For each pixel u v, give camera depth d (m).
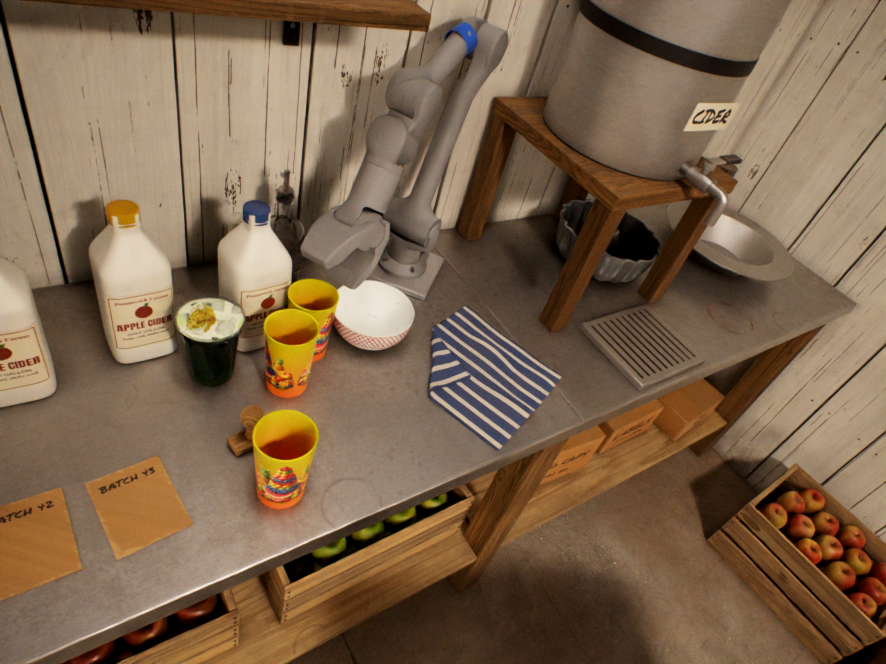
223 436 0.860
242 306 0.909
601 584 1.698
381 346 1.019
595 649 1.557
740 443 2.130
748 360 2.036
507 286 1.312
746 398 1.963
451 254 1.345
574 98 1.072
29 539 0.694
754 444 2.085
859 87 1.599
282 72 0.947
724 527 1.832
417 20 0.770
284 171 0.969
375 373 1.025
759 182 1.871
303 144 1.068
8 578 0.660
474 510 1.532
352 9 0.714
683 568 1.808
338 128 1.072
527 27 1.145
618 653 1.565
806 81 1.702
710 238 1.724
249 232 0.861
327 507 0.822
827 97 1.666
